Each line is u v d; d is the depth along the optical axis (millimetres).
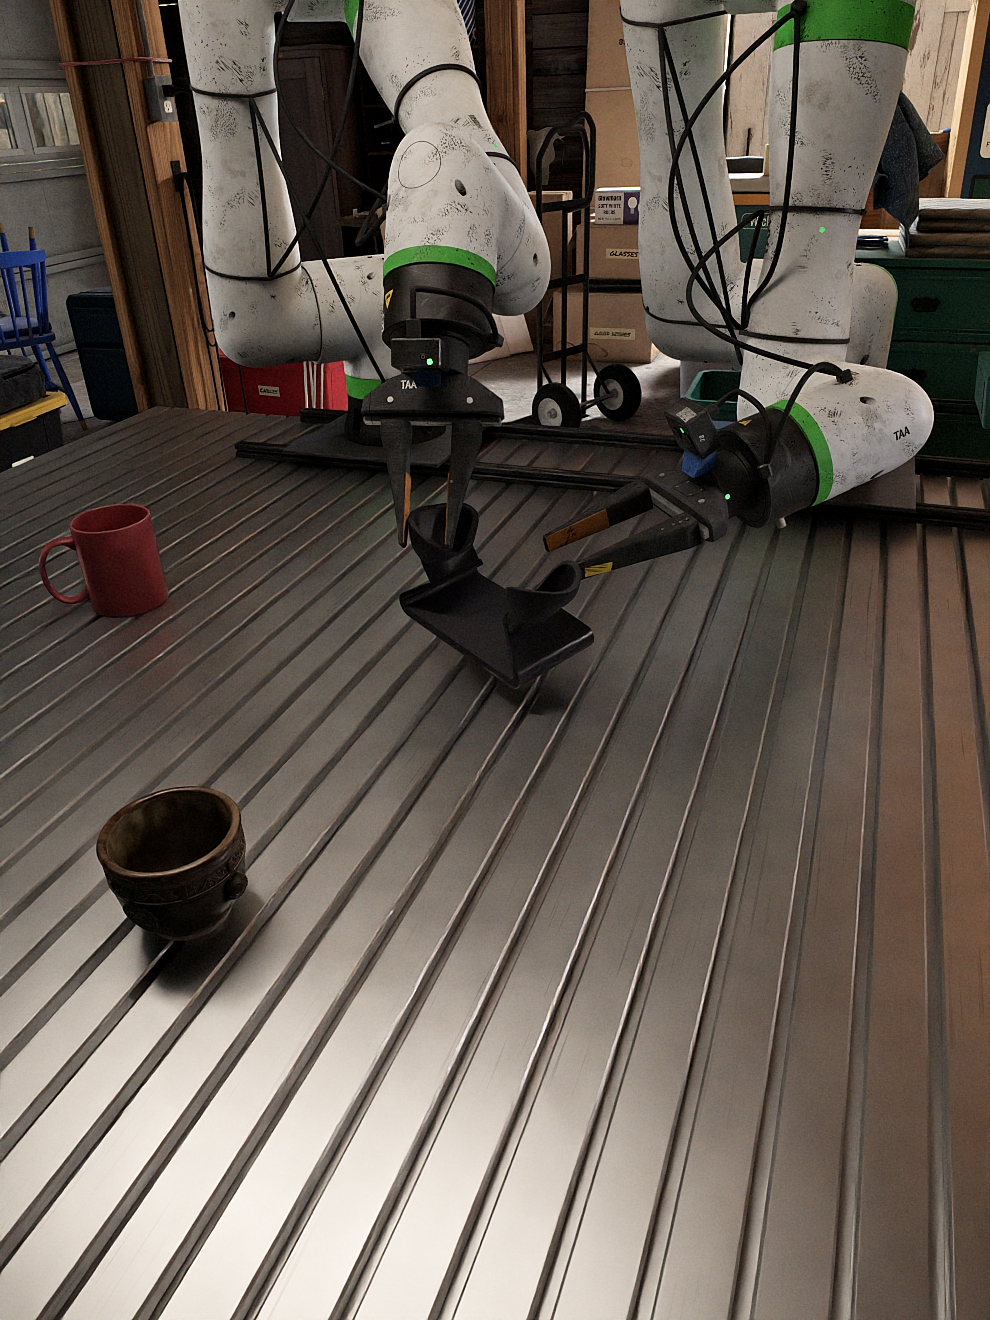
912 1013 533
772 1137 485
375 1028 538
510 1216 443
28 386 3280
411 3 990
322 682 867
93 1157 474
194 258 2791
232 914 618
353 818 699
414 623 960
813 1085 497
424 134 821
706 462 845
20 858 683
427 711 838
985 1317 397
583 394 4363
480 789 743
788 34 860
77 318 4297
